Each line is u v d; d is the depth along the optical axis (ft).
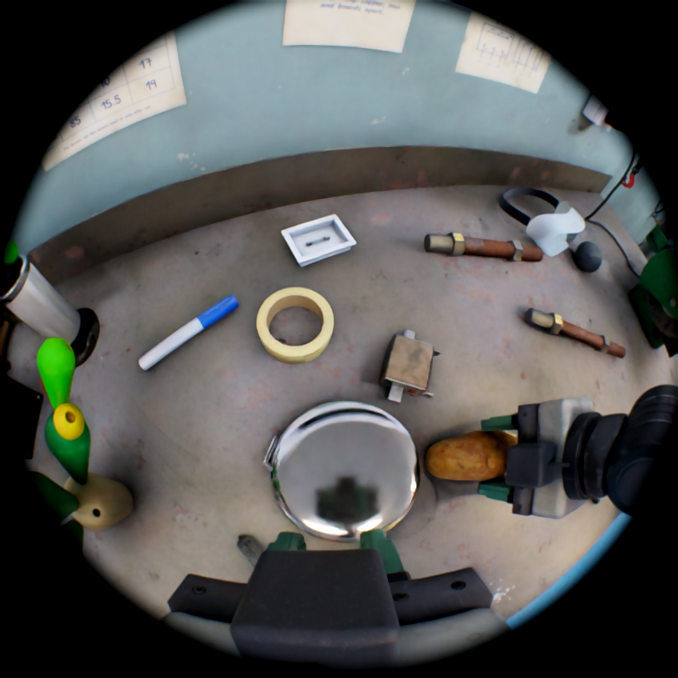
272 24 0.626
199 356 1.033
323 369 1.064
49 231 0.902
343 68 0.891
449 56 0.889
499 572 0.767
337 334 1.126
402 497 0.811
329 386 1.040
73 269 1.075
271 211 1.362
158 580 0.646
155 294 1.118
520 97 1.137
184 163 1.048
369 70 0.924
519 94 1.116
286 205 1.383
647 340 1.344
